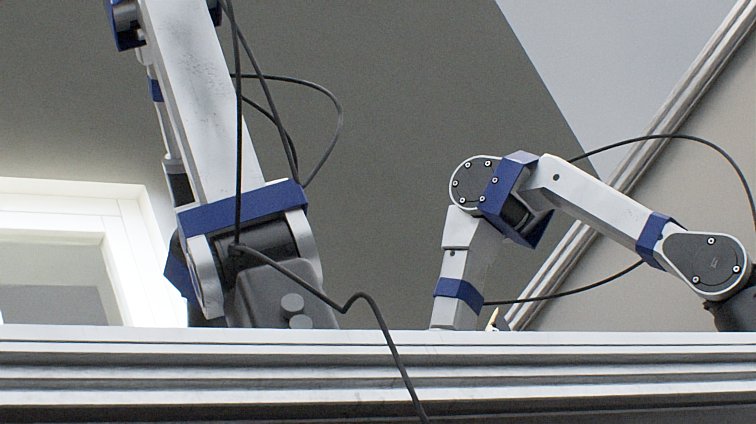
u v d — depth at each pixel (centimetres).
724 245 139.3
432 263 309.8
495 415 106.3
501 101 364.5
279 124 116.6
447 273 156.6
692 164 216.1
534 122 364.3
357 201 313.4
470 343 105.7
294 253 112.1
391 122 338.5
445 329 153.6
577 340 111.3
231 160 115.8
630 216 148.0
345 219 307.6
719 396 116.9
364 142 328.8
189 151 115.8
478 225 156.5
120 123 298.2
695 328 213.8
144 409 90.4
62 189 281.5
